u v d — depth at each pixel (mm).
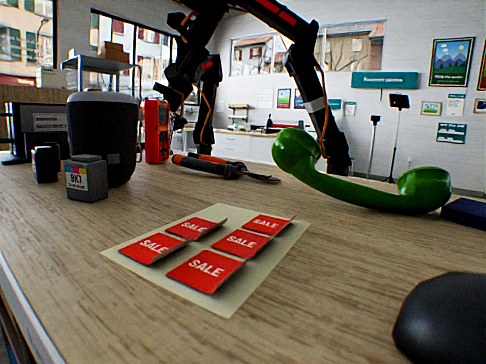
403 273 157
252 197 321
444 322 82
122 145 315
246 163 586
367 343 101
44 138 476
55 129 542
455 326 79
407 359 92
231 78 7358
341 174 689
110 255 163
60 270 140
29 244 164
